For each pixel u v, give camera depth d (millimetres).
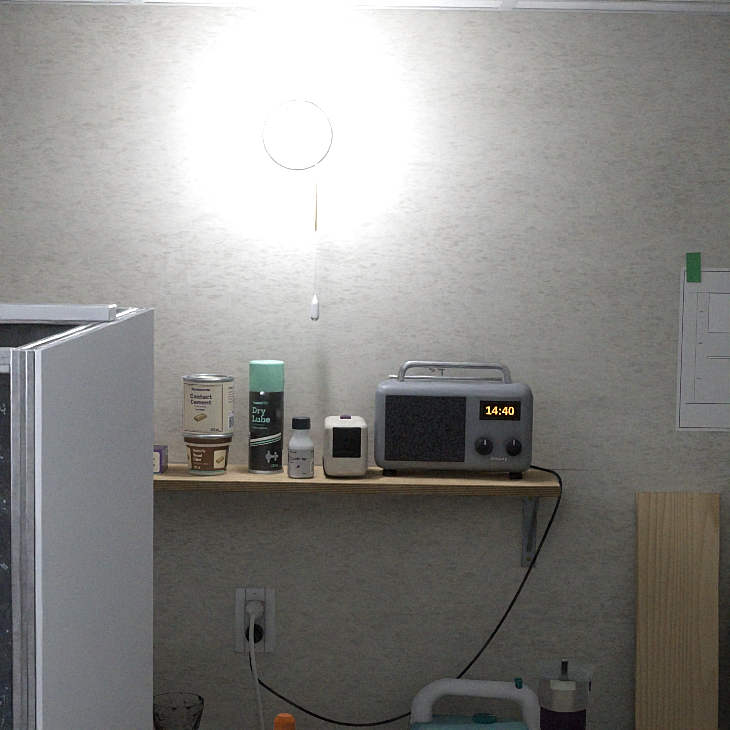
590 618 2930
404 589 2926
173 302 2881
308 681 2941
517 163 2858
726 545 2918
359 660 2938
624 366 2889
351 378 2892
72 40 2841
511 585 2925
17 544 1396
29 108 2852
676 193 2862
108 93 2849
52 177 2862
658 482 2908
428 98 2848
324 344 2887
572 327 2884
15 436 1387
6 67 2845
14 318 1727
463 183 2861
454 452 2781
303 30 2839
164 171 2861
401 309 2881
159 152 2858
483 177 2860
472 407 2774
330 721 2874
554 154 2857
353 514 2914
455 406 2774
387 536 2918
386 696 2944
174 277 2877
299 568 2923
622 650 2935
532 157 2857
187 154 2858
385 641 2935
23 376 1387
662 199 2863
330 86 2847
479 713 2828
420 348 2887
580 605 2928
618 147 2855
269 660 2938
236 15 2836
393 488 2732
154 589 2927
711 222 2866
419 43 2840
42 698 1408
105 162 2860
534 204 2864
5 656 2021
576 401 2895
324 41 2840
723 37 2838
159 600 2929
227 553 2921
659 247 2871
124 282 2878
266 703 2945
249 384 2809
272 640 2929
